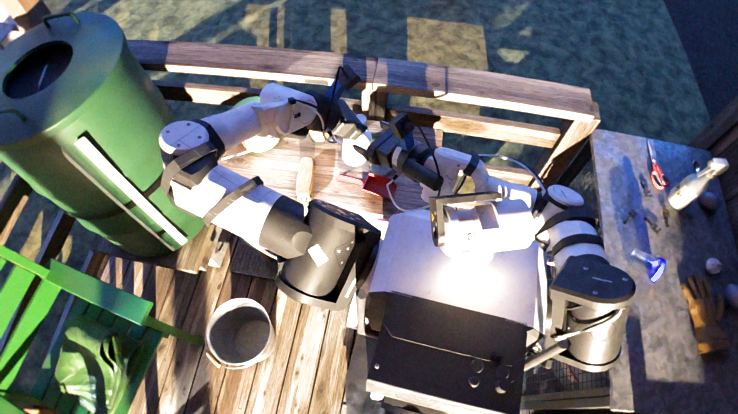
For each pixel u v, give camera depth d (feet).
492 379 1.581
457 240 1.552
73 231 7.050
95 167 3.681
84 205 4.040
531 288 1.794
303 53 4.568
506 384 1.521
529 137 4.899
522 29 9.587
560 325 1.873
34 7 4.124
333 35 9.442
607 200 4.047
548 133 4.764
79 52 3.435
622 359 3.297
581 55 9.180
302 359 5.998
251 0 10.198
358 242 2.007
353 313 5.717
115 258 6.755
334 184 4.357
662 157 4.313
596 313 1.717
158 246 5.304
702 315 3.364
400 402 2.611
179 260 5.567
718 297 3.458
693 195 3.707
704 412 3.039
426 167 2.827
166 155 1.901
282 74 4.424
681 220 3.931
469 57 9.071
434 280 1.810
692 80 8.907
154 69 4.638
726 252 3.750
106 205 4.158
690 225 3.903
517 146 7.878
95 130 3.440
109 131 3.579
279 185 4.356
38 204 7.334
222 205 1.900
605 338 1.762
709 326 3.315
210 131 2.146
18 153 3.167
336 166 4.465
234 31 9.592
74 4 10.587
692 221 3.925
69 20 3.713
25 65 3.711
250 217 1.905
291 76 4.430
